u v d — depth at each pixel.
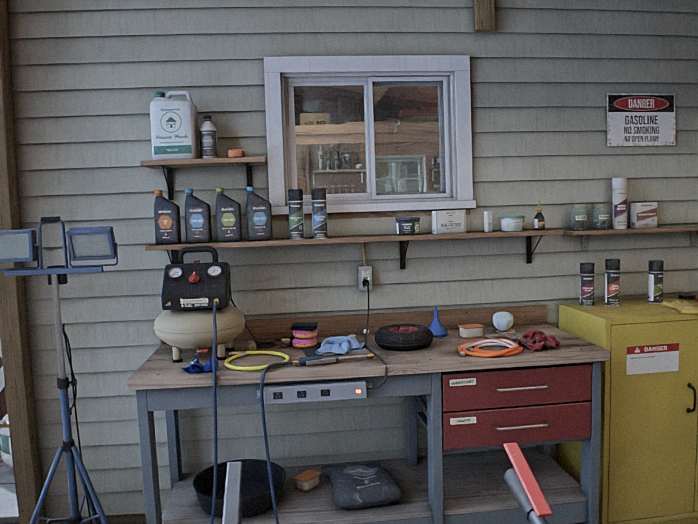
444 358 2.276
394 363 2.229
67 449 2.386
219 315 2.339
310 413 2.817
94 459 2.727
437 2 2.721
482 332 2.628
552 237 2.868
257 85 2.680
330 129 6.080
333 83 2.731
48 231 2.632
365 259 2.777
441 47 2.742
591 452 2.348
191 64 2.642
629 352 2.469
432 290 2.828
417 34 2.733
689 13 2.858
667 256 2.936
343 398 2.184
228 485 1.013
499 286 2.860
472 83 2.777
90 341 2.682
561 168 2.844
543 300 2.892
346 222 2.762
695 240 2.932
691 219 2.929
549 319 2.892
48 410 2.690
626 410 2.489
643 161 2.887
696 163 2.915
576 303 2.868
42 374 2.681
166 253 2.691
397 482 2.586
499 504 2.353
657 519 2.546
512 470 1.120
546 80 2.799
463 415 2.280
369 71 2.701
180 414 2.747
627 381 2.479
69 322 2.664
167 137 2.493
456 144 2.771
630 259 2.916
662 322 2.476
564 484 2.497
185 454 2.767
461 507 2.343
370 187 2.784
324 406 2.812
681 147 2.896
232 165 2.643
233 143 2.686
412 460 2.757
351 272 2.782
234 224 2.576
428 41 2.737
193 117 2.510
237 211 2.575
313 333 2.515
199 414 2.755
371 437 2.853
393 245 2.792
